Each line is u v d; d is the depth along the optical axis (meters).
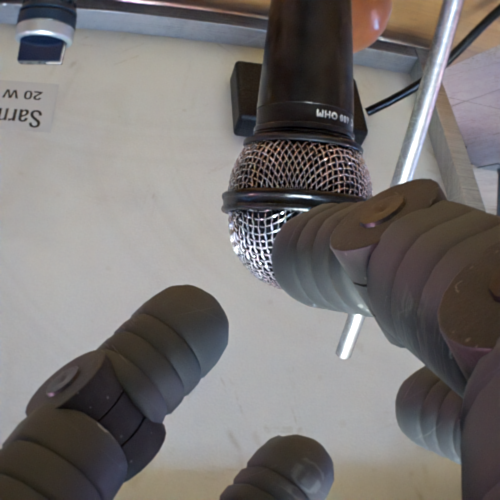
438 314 0.056
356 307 0.091
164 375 0.102
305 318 0.341
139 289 0.327
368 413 0.320
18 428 0.091
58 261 0.324
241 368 0.317
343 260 0.084
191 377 0.106
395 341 0.087
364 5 0.304
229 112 0.407
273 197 0.212
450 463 0.314
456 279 0.059
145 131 0.383
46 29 0.294
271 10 0.233
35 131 0.364
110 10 0.411
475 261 0.060
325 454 0.123
